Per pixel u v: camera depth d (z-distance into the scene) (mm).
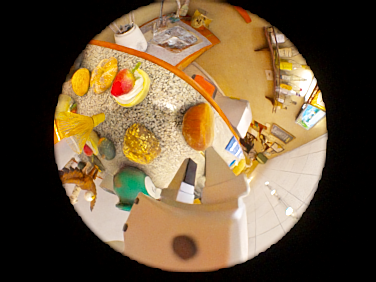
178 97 138
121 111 88
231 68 462
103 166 79
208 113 119
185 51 190
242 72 396
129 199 57
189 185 51
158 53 145
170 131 170
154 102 121
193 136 108
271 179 449
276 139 601
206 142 114
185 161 72
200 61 629
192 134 108
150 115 131
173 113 152
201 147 114
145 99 108
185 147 215
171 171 248
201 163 303
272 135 707
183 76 112
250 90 571
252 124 1284
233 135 316
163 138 171
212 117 145
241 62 259
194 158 261
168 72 96
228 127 263
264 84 259
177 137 187
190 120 111
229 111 809
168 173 248
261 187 637
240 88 722
